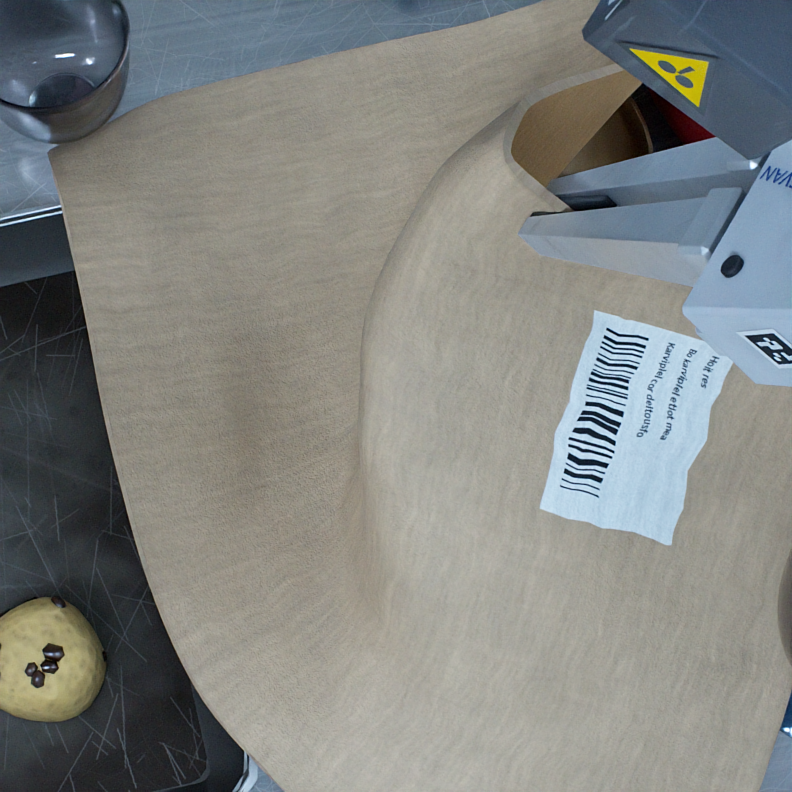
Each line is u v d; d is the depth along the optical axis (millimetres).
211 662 666
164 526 678
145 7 791
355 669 667
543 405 633
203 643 668
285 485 707
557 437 638
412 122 770
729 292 456
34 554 709
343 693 667
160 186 739
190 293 723
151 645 699
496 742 657
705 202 489
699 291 465
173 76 780
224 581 680
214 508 690
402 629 651
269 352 729
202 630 670
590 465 644
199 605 673
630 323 623
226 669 667
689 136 753
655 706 664
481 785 659
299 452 715
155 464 686
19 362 735
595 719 660
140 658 697
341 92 774
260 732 662
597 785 662
